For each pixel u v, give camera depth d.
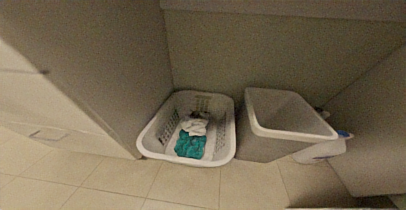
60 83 0.230
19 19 0.169
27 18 0.176
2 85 0.240
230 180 0.607
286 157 0.725
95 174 0.599
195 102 0.907
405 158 0.447
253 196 0.556
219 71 0.727
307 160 0.652
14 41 0.170
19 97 0.267
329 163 0.704
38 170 0.601
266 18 0.507
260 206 0.528
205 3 0.474
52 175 0.586
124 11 0.336
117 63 0.348
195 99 0.889
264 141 0.464
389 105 0.514
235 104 0.926
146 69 0.496
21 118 0.360
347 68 0.618
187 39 0.612
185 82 0.826
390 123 0.501
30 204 0.496
